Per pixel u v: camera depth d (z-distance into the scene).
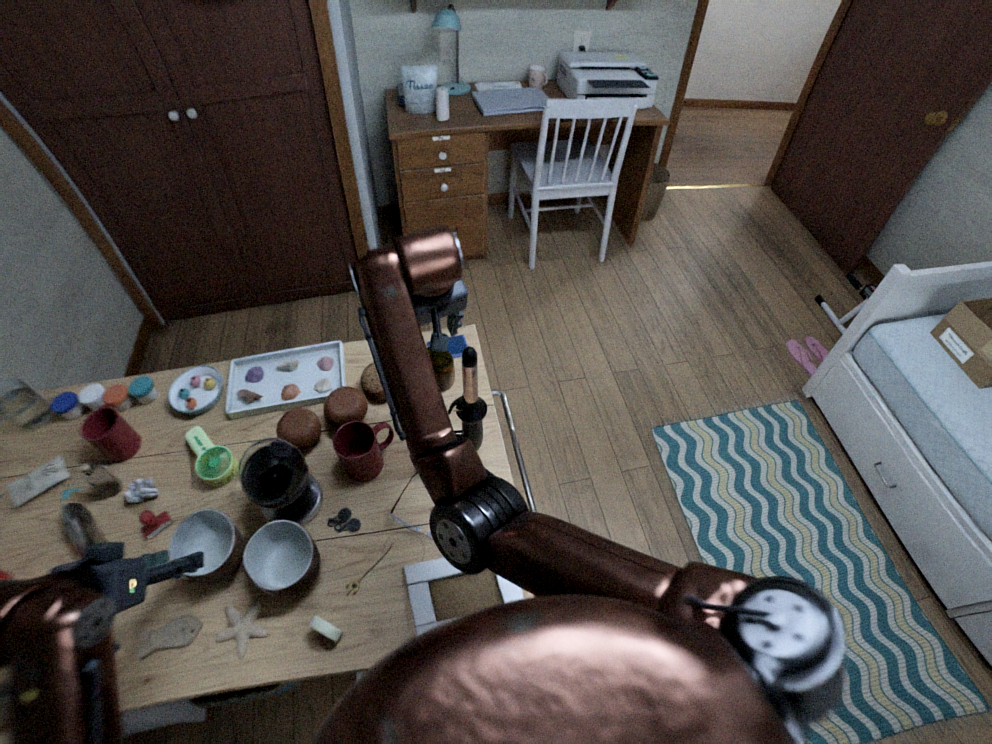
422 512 0.938
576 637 0.342
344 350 1.176
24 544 0.836
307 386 1.099
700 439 1.943
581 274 2.523
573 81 2.076
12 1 1.251
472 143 2.029
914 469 1.570
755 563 1.629
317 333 2.210
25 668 0.421
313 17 1.404
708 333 2.310
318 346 1.151
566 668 0.325
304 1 1.385
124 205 1.737
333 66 1.539
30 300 1.447
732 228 2.865
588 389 2.080
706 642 0.353
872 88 2.253
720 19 3.443
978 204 2.022
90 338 1.721
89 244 1.771
